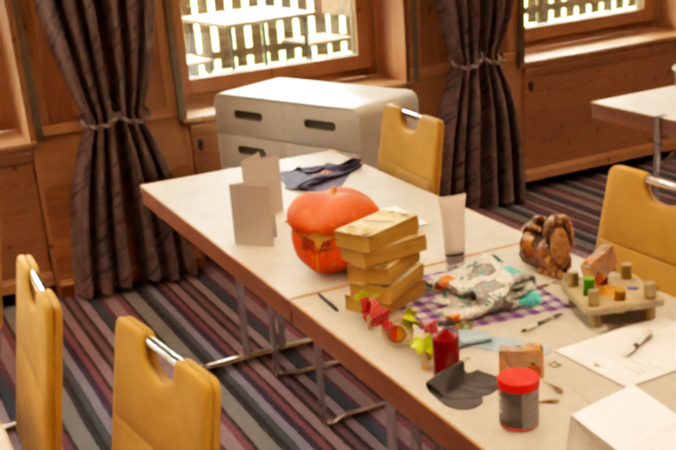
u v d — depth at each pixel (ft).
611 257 7.986
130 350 6.519
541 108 18.856
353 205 8.855
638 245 8.896
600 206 18.213
